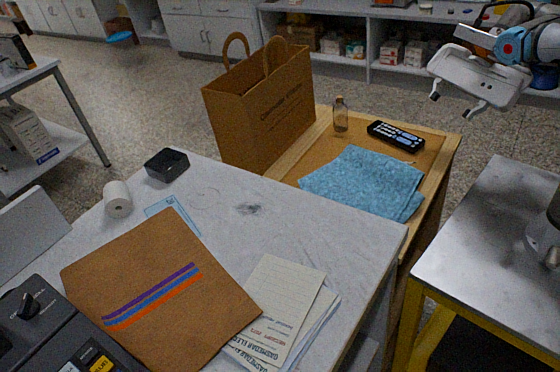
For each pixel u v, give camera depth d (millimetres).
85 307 533
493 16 2081
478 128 2201
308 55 929
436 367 989
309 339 459
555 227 642
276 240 597
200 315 510
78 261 620
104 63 4010
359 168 817
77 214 2146
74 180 2411
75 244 655
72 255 636
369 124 1007
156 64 3734
